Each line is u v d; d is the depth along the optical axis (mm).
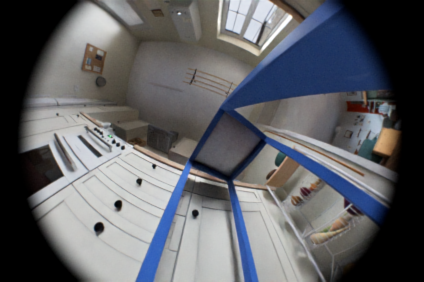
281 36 431
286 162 446
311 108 1766
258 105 1583
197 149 399
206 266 102
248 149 427
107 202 140
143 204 224
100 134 360
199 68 1495
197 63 1444
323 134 2095
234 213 275
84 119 332
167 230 117
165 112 1899
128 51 935
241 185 570
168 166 503
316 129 2046
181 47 1251
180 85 1652
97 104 726
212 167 476
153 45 1145
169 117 1949
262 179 876
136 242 97
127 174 299
